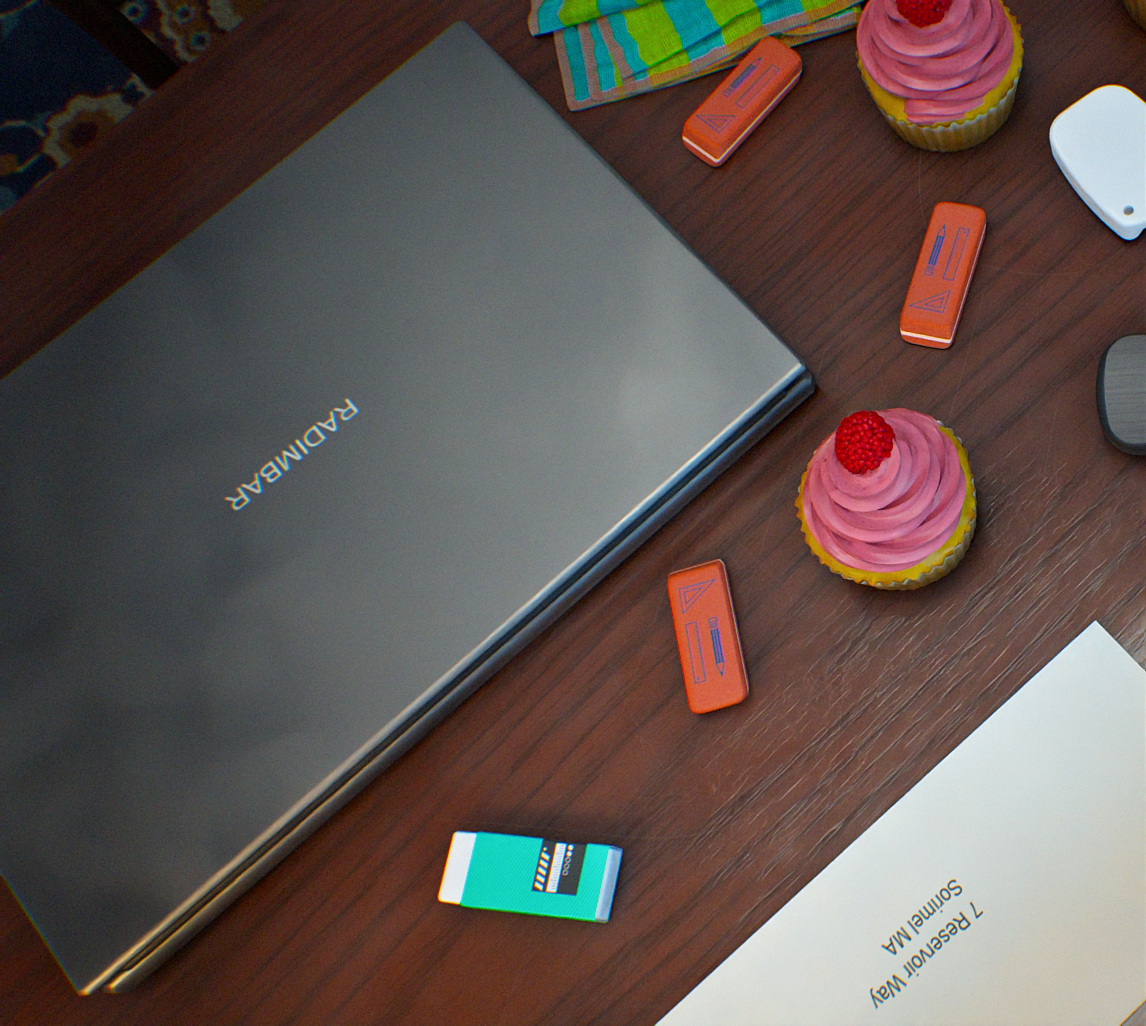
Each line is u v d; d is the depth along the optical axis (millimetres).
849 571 525
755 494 572
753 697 546
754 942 516
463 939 532
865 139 615
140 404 588
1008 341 578
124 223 649
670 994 517
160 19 1654
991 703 534
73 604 564
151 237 645
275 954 539
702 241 610
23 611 565
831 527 516
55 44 1661
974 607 546
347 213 604
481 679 552
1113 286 580
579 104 637
